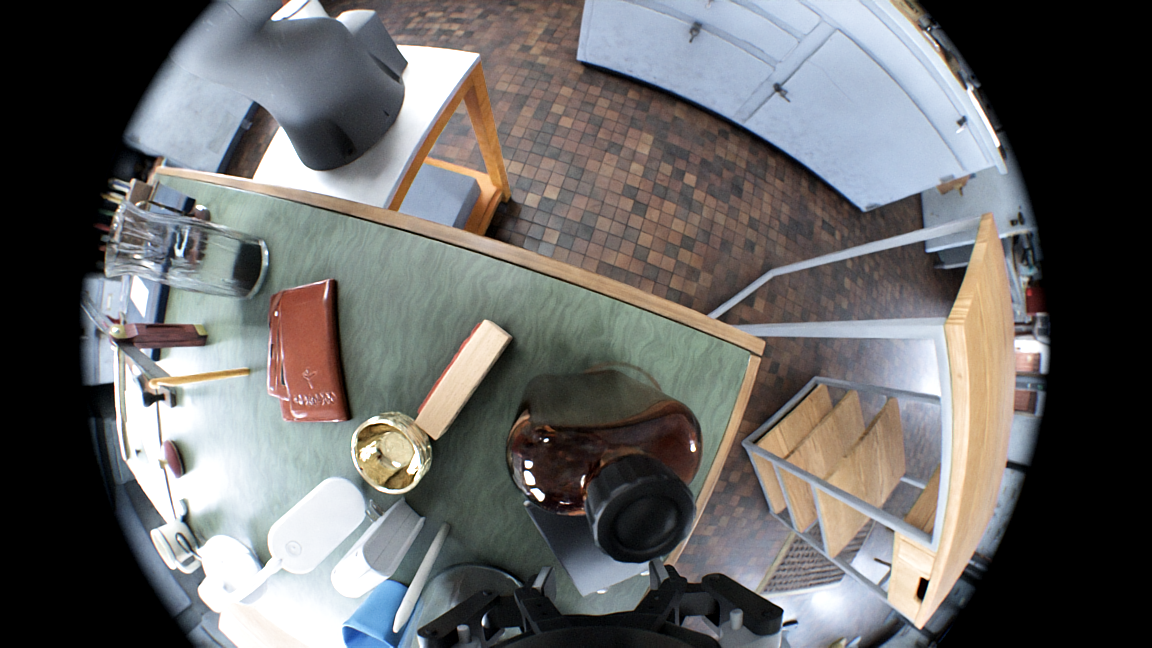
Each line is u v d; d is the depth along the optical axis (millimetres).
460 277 287
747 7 557
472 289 288
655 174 1174
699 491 304
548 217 1150
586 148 1157
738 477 1201
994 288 214
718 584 108
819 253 1225
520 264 291
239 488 267
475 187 918
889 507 1295
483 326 259
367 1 1072
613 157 1163
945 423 255
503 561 290
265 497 270
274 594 266
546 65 1146
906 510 1319
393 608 234
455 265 287
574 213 1155
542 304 292
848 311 1239
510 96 1138
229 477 265
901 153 694
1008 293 227
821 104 771
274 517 271
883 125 650
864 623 1342
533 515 251
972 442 208
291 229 274
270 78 204
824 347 1227
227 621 312
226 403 267
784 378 1212
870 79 520
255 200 269
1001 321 219
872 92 561
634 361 297
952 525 223
